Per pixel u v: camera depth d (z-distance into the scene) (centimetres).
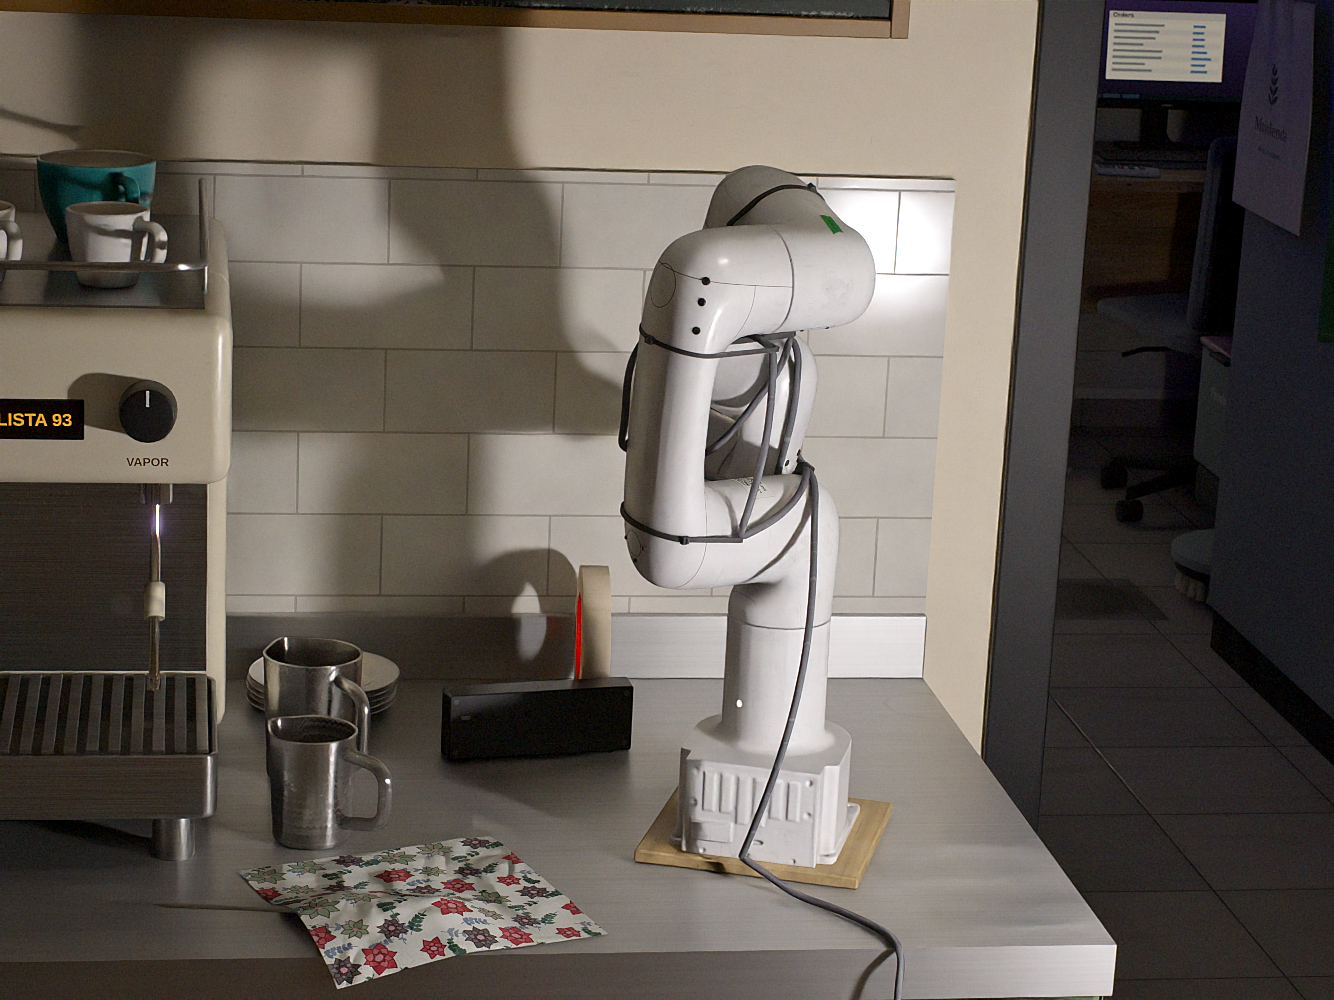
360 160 266.7
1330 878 489.2
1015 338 278.9
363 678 268.7
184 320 221.7
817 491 233.8
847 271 226.4
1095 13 271.7
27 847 234.0
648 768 257.6
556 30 266.3
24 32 259.7
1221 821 512.0
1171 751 545.3
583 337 272.8
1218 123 772.0
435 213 268.0
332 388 270.6
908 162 273.9
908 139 273.4
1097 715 562.8
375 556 275.2
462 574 276.8
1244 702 574.2
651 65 268.3
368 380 270.9
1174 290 764.7
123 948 216.5
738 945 222.2
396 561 275.6
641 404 226.3
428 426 272.8
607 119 269.0
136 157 248.5
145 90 262.5
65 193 241.5
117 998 215.2
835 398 277.7
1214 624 604.2
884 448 279.6
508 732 257.5
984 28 271.8
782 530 231.9
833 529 235.1
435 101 266.3
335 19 261.3
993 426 281.5
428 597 276.9
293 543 273.7
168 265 222.3
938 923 228.0
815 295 225.4
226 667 274.6
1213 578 601.9
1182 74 749.1
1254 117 569.0
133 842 236.1
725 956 221.3
